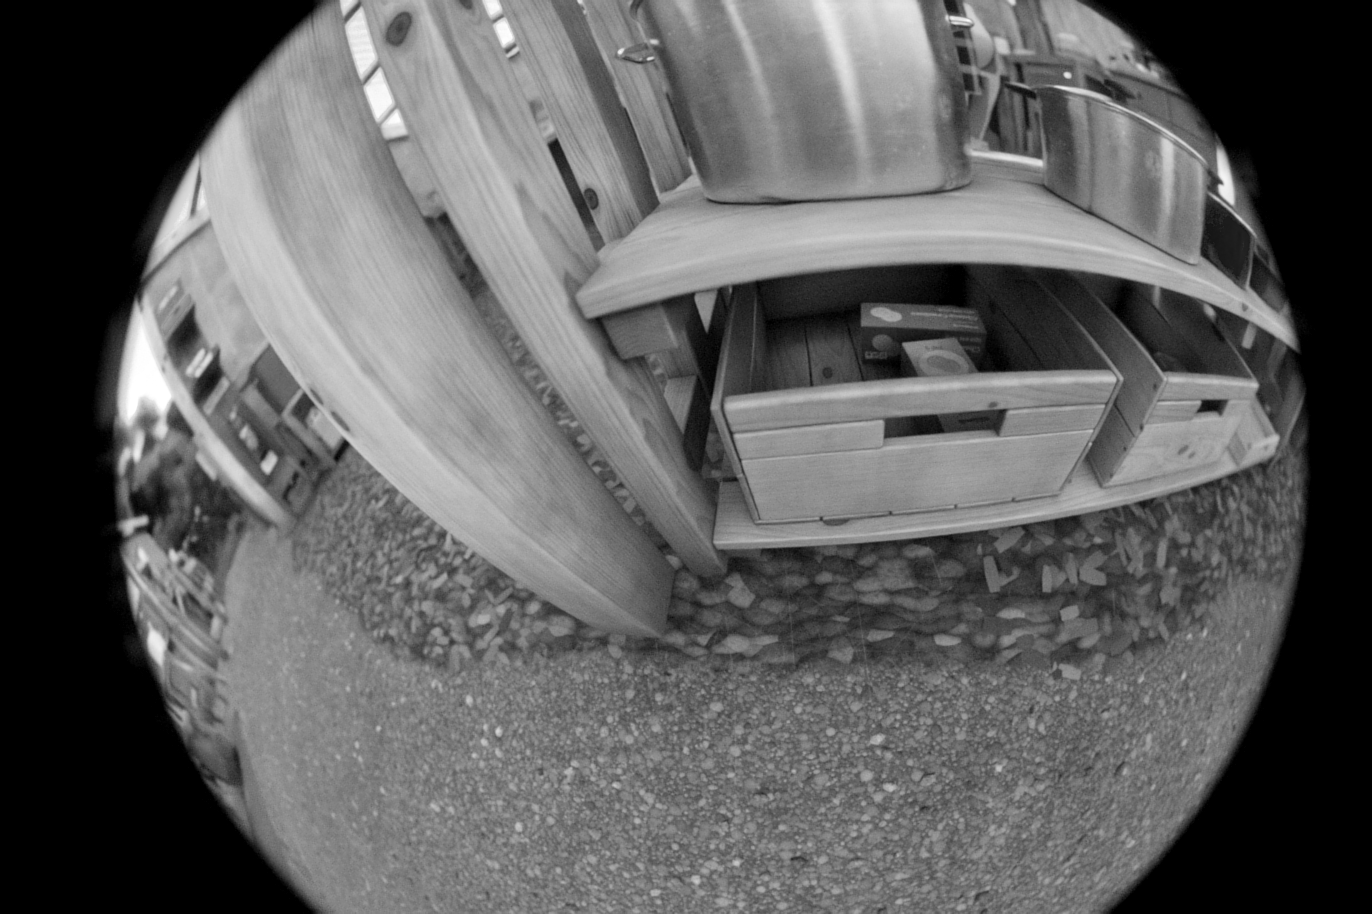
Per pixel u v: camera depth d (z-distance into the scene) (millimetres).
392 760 339
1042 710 224
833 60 115
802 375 513
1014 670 267
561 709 382
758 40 115
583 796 302
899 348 454
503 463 219
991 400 224
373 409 141
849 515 363
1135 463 231
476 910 159
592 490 315
